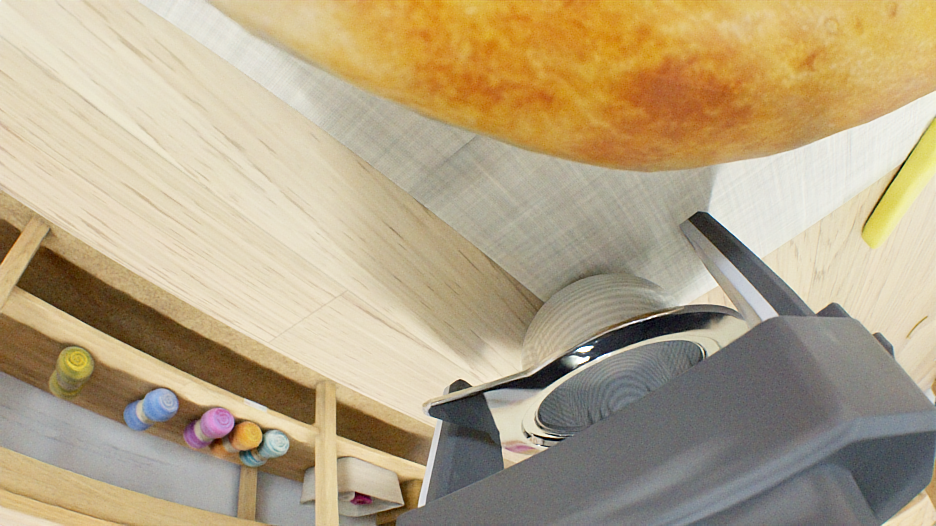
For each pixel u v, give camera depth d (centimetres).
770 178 11.4
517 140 5.8
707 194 11.7
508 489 7.8
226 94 8.0
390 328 15.0
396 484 203.0
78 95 7.2
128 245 10.6
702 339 10.7
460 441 12.9
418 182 10.5
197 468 169.2
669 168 6.7
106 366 114.9
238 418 148.0
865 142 10.3
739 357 5.7
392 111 8.9
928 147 9.8
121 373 118.6
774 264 15.0
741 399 5.3
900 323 23.4
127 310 130.9
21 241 89.6
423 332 15.4
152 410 121.3
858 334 5.1
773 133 5.7
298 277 12.5
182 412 141.0
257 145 9.1
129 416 125.7
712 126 5.4
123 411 137.1
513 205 11.4
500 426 12.5
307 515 206.9
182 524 98.6
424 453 257.8
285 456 179.6
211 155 9.1
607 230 12.5
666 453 5.8
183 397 133.1
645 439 6.2
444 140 9.7
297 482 213.1
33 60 6.3
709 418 5.6
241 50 7.3
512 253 12.8
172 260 11.3
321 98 8.5
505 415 11.9
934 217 13.9
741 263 8.2
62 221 9.5
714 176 11.2
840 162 11.0
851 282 17.2
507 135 5.7
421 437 237.4
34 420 117.9
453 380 18.3
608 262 13.7
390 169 10.1
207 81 7.7
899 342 26.8
